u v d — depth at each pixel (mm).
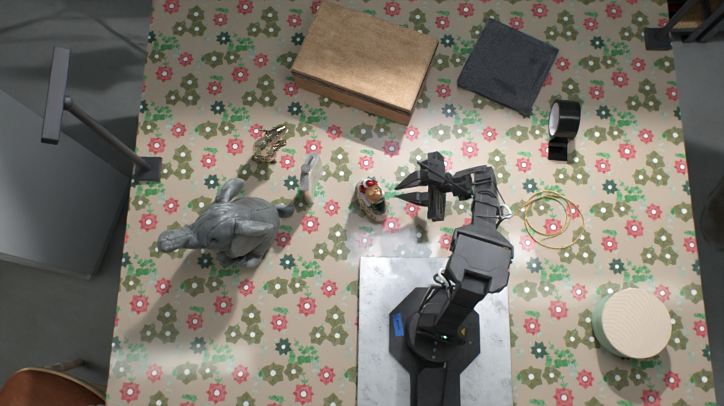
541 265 1367
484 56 1474
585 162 1428
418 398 1231
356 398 1296
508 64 1469
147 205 1402
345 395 1297
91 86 2451
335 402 1294
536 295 1350
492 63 1469
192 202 1403
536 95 1443
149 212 1397
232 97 1469
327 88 1409
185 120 1454
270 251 1375
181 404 1293
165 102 1466
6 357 2187
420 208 1400
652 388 1301
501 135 1445
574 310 1342
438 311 1247
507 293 1337
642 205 1402
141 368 1311
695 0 1321
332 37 1393
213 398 1296
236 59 1494
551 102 1466
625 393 1299
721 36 2508
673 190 1411
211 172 1422
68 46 2495
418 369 1288
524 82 1456
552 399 1296
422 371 1244
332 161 1428
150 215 1396
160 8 1529
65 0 2548
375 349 1307
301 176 1293
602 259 1371
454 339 1176
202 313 1340
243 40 1507
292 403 1293
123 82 2455
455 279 907
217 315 1339
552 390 1300
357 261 1369
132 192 1409
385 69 1373
